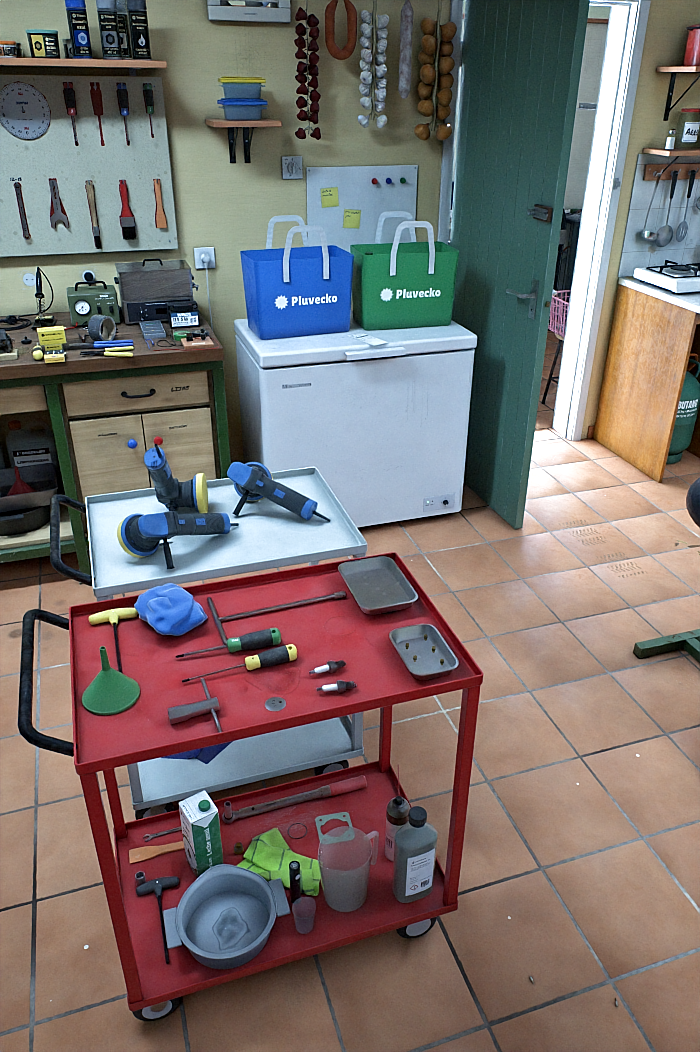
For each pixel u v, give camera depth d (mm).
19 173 2985
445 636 1605
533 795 2251
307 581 1774
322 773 2242
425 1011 1729
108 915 1917
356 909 1800
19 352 2798
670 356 3781
